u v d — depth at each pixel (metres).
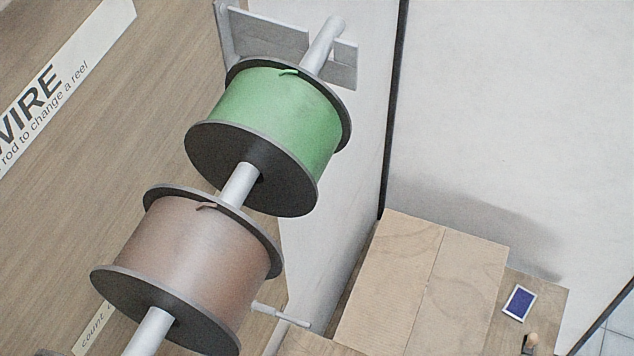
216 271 0.381
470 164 1.511
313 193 0.444
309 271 1.258
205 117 0.557
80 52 0.376
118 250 0.493
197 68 0.514
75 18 0.363
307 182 0.436
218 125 0.425
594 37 1.113
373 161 1.507
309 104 0.445
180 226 0.388
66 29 0.359
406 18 1.245
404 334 1.429
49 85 0.361
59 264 0.427
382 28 1.157
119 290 0.396
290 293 1.171
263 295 0.914
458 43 1.244
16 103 0.342
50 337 0.446
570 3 1.080
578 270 1.668
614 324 2.162
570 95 1.232
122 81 0.425
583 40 1.126
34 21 0.335
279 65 0.450
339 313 1.646
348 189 1.346
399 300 1.472
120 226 0.484
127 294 0.396
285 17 0.717
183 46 0.483
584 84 1.199
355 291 1.485
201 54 0.513
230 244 0.390
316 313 1.470
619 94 1.185
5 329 0.397
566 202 1.479
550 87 1.237
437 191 1.648
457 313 1.453
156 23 0.440
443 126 1.446
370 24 1.070
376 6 1.067
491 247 1.540
